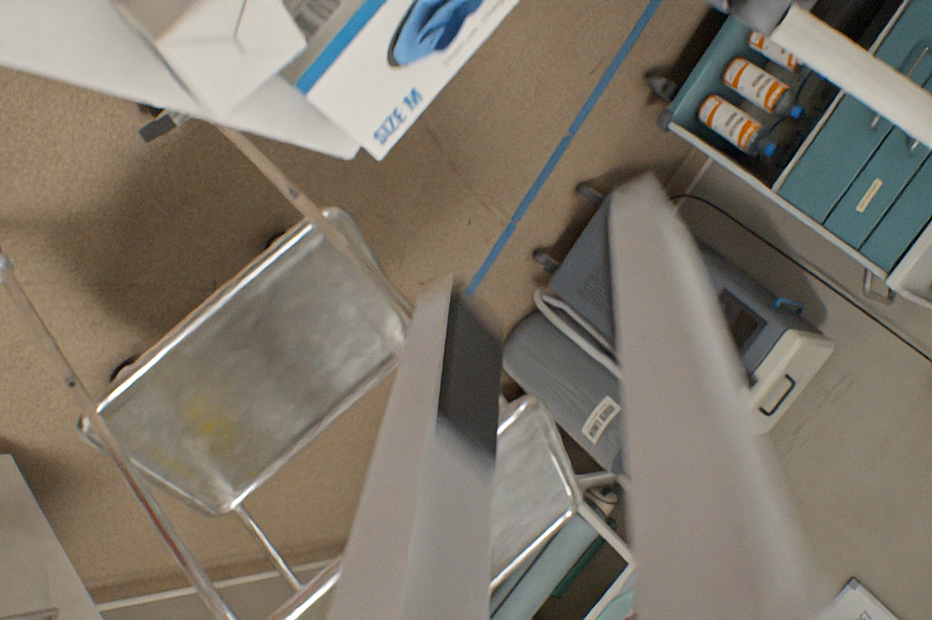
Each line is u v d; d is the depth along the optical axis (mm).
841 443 2693
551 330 2932
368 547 126
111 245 1734
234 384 1496
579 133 2529
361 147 2014
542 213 2664
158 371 1359
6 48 563
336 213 1390
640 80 2558
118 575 2419
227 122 720
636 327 123
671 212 3041
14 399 1807
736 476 96
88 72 612
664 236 134
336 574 1115
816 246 2766
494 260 2655
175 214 1791
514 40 2115
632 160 2806
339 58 661
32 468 1960
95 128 1554
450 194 2327
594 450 2825
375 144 742
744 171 2370
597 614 2676
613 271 137
